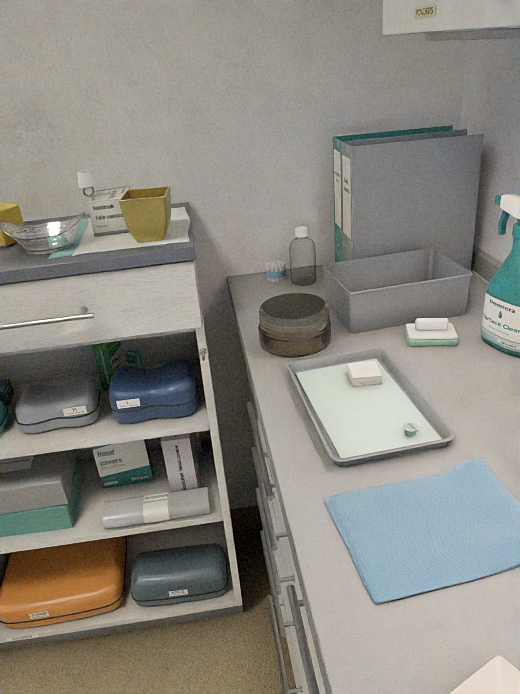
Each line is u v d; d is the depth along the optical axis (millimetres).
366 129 1330
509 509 665
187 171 1320
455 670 515
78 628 1506
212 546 1593
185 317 1110
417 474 752
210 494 1471
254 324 1193
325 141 1331
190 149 1299
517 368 961
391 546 644
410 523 673
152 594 1510
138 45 1187
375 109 1312
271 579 1126
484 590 588
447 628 553
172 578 1515
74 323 1084
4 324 1030
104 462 1482
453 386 929
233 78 1242
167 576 1518
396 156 1178
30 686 1452
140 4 1152
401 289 1094
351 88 1284
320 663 554
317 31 1220
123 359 1423
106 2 1142
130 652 1521
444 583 596
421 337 1046
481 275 1314
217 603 1538
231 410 1643
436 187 1222
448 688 501
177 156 1302
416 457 783
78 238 1152
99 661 1503
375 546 645
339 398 920
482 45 1202
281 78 1255
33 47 1161
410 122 1336
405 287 1093
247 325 1191
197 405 1337
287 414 898
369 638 551
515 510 663
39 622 1492
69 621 1520
